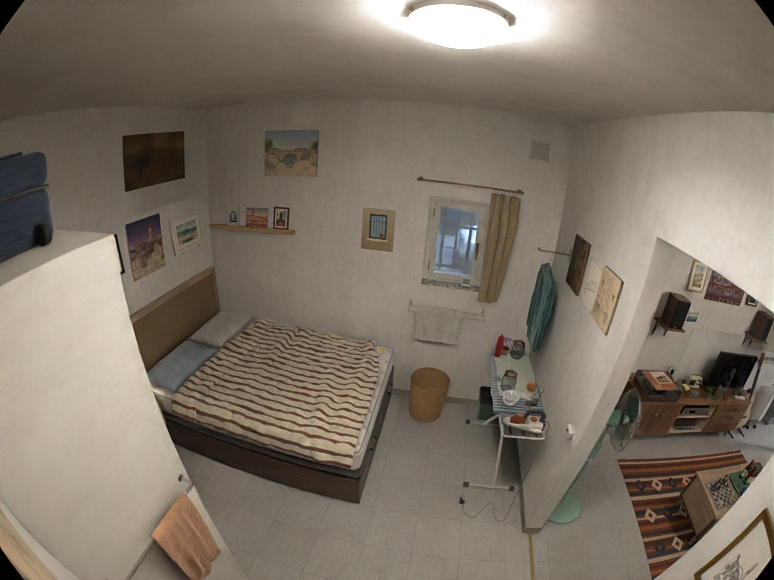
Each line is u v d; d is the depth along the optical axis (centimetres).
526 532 207.8
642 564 161.5
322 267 316.7
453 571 182.8
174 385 231.6
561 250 255.0
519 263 282.5
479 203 277.0
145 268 239.8
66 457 53.7
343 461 209.5
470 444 296.0
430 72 137.5
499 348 268.9
